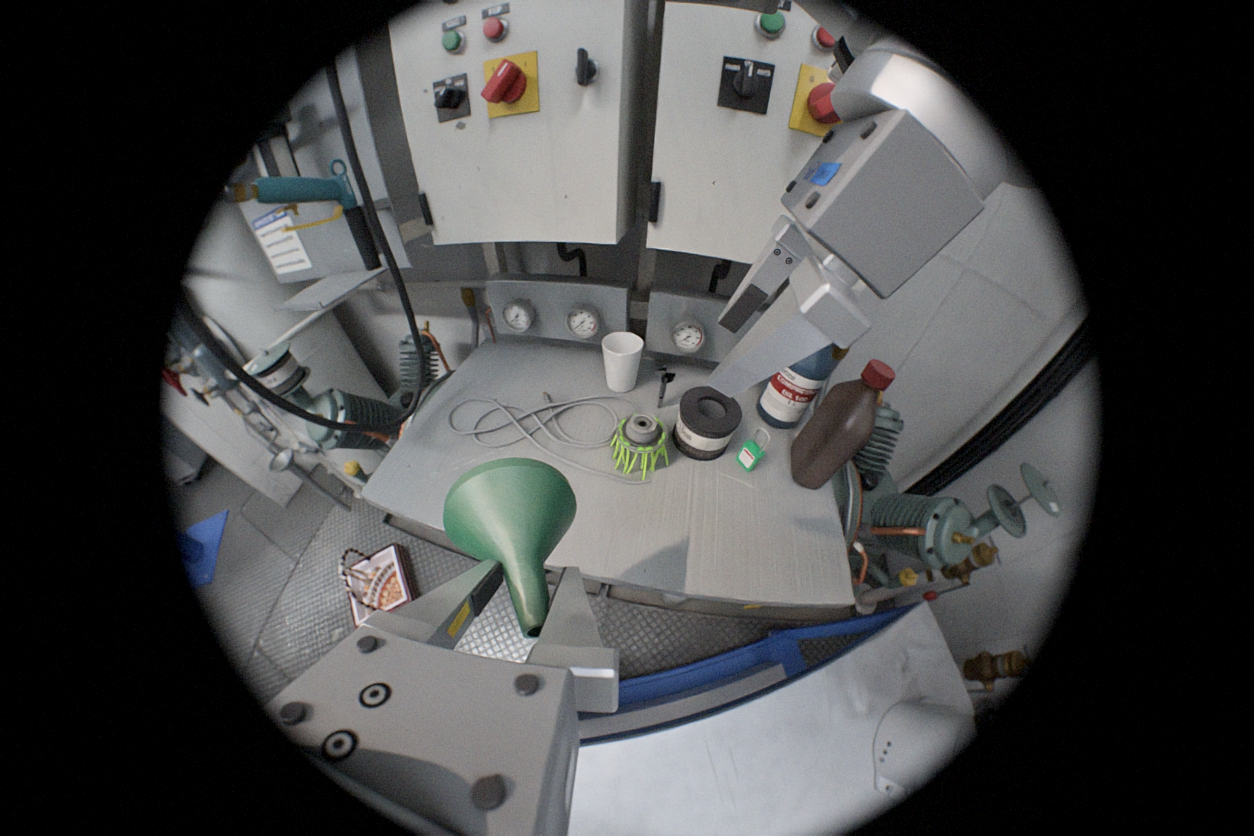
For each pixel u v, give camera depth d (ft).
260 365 1.211
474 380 1.869
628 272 2.118
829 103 0.507
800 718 0.930
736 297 0.493
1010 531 0.945
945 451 2.627
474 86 0.652
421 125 0.751
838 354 2.074
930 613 1.191
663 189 0.909
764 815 0.626
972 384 1.994
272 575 2.778
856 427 1.047
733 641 3.120
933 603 2.586
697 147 0.775
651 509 1.320
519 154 0.858
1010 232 1.023
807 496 1.384
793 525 1.274
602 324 1.792
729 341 1.709
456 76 0.612
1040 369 1.450
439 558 3.601
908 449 2.866
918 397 2.309
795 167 0.747
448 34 0.473
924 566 2.958
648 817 0.657
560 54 0.576
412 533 3.002
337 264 1.338
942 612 2.393
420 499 1.254
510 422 1.611
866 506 2.047
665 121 0.725
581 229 1.075
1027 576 1.470
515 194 0.984
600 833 0.598
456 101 0.678
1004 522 0.998
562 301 1.710
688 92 0.640
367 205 0.832
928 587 2.765
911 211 0.170
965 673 1.394
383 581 3.151
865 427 1.036
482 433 1.564
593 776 0.782
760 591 1.067
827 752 0.792
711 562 1.156
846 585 1.059
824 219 0.210
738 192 0.863
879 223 0.191
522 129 0.784
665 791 0.742
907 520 1.590
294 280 1.457
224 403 2.365
